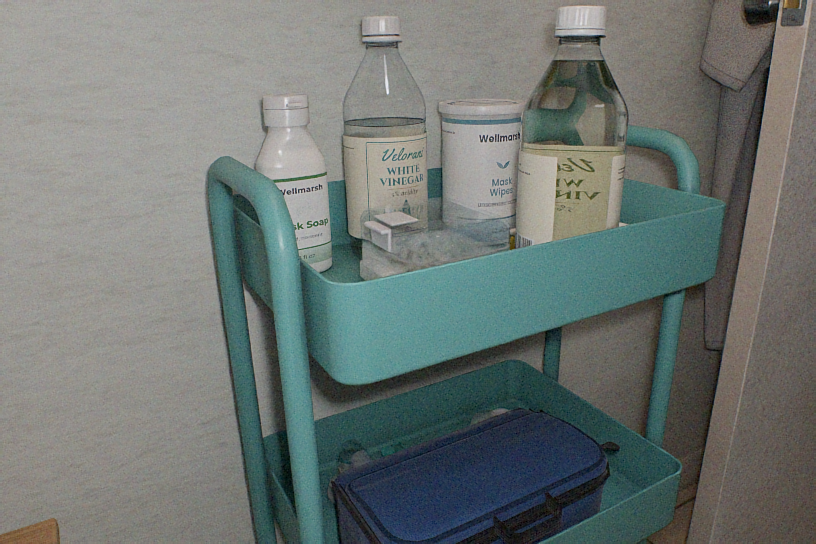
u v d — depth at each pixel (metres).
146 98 0.578
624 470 0.740
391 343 0.403
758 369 0.771
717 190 0.998
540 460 0.596
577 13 0.443
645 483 0.713
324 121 0.673
